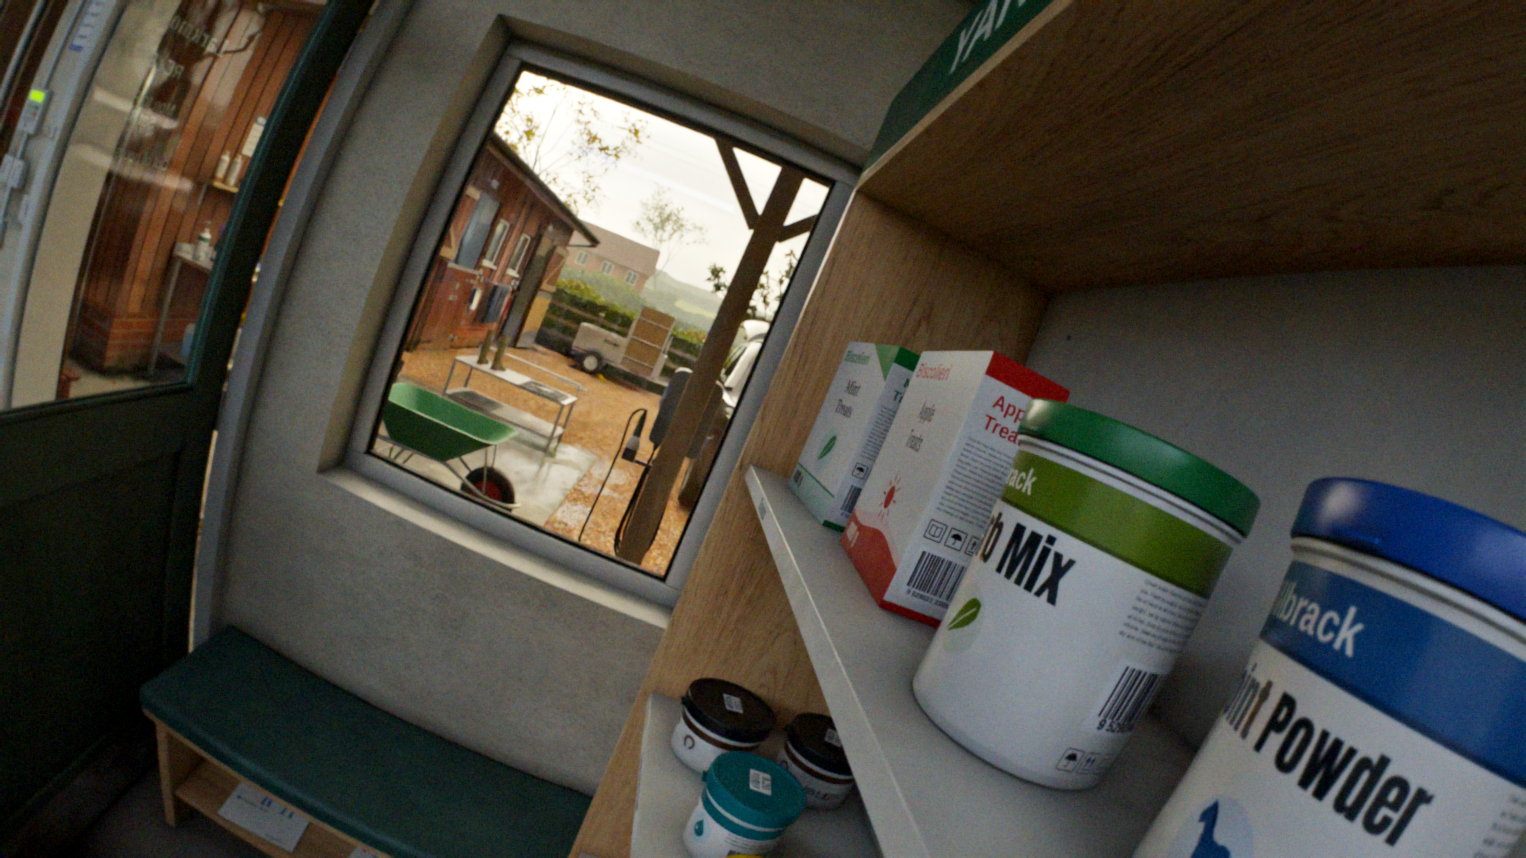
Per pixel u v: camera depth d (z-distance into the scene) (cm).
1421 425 23.7
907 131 55.6
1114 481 21.6
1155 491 20.5
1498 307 18.8
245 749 96.5
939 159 54.0
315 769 104.0
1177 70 25.9
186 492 112.1
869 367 61.2
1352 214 26.4
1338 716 9.2
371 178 119.8
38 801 59.8
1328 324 32.9
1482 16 9.2
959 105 42.6
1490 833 5.3
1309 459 32.1
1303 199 28.7
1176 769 27.7
